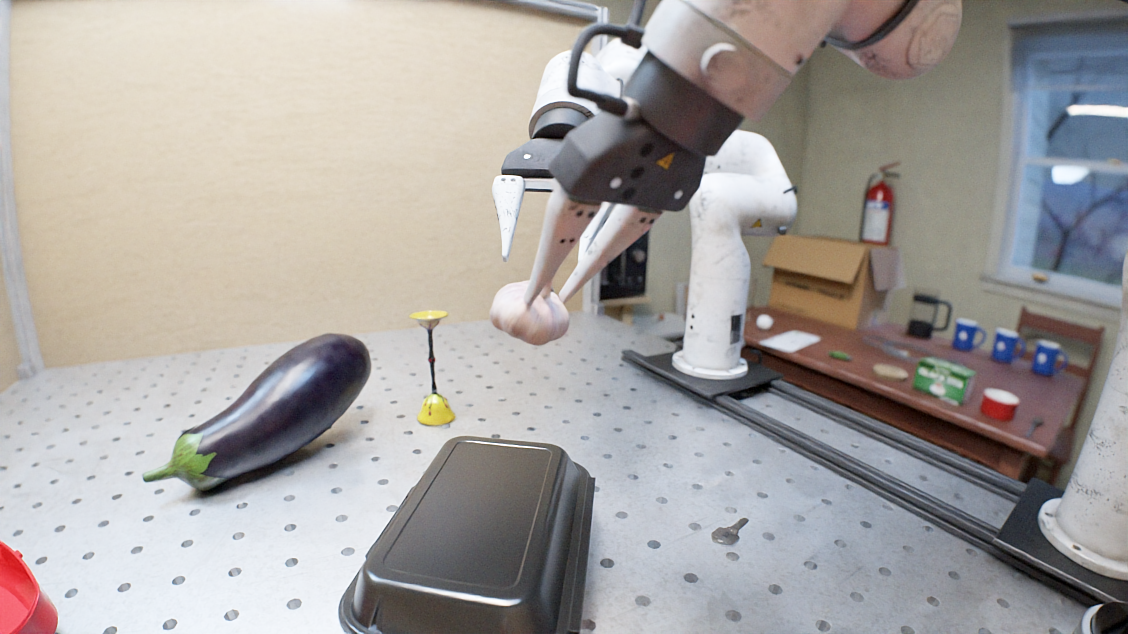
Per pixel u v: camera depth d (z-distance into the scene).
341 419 0.614
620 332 1.064
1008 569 0.316
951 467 0.481
